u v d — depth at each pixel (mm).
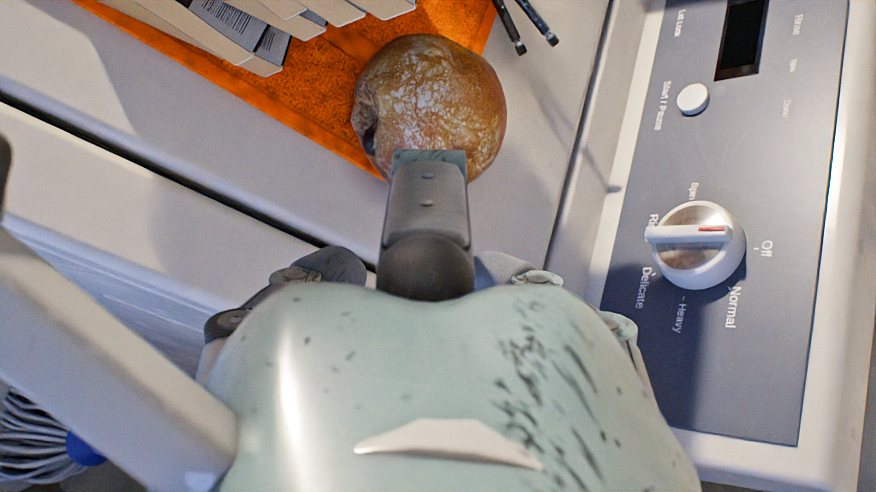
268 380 88
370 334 94
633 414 94
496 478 78
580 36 572
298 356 91
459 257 108
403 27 477
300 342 93
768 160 488
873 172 463
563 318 97
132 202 378
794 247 451
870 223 453
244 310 165
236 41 365
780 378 424
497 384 89
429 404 86
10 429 1057
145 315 510
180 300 406
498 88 442
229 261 402
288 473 78
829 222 446
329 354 91
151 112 387
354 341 93
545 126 540
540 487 78
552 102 547
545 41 551
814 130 475
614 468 85
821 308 428
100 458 965
